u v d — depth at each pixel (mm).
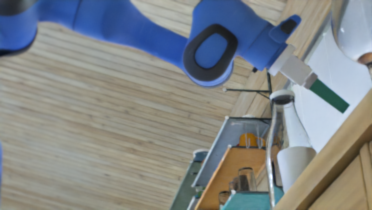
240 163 2811
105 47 3076
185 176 3441
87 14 1391
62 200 4691
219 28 1414
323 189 938
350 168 856
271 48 1428
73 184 4426
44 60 3237
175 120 3538
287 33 1434
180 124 3564
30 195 4706
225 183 2981
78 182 4386
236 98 3279
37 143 4001
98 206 4682
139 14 1482
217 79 1439
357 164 837
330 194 912
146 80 3259
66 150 4021
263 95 2781
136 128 3669
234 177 2933
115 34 1433
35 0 1338
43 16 1403
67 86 3408
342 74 2027
